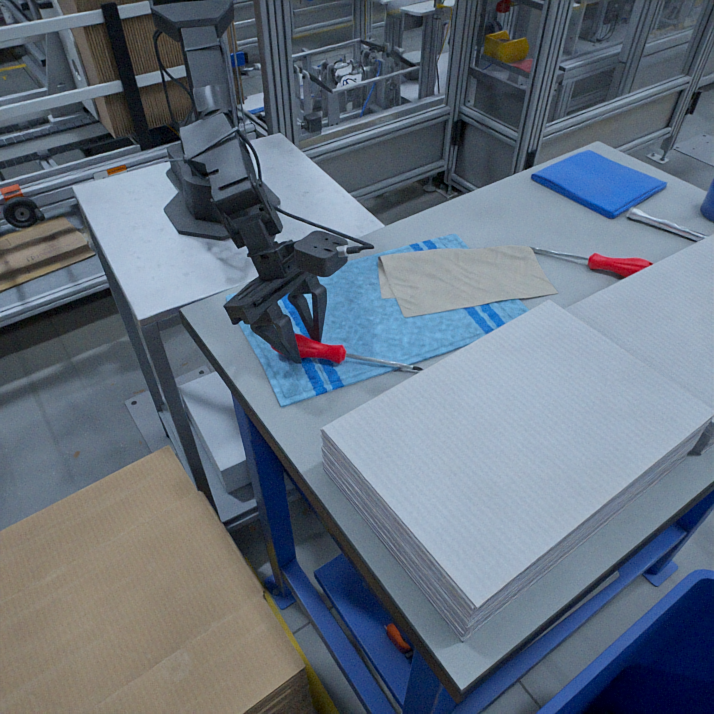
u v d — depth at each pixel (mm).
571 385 630
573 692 768
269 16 1761
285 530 1230
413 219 999
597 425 593
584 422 596
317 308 737
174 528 890
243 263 1013
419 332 800
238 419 987
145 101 1788
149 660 761
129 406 1858
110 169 1759
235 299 677
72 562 854
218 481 1490
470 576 486
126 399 1883
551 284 873
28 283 1957
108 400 1881
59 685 741
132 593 821
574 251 932
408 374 751
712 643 929
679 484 637
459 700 511
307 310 763
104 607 808
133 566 849
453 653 519
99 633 784
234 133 661
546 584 562
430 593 537
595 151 1161
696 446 661
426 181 2816
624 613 1406
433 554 500
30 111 1611
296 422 699
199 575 839
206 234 1059
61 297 1913
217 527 890
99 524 896
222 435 1464
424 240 956
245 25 3581
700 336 719
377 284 872
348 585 1235
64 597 818
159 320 940
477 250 914
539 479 550
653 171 1105
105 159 1790
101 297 2236
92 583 832
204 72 704
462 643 525
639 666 1101
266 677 747
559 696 764
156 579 835
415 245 940
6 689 738
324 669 1326
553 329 691
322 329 760
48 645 774
